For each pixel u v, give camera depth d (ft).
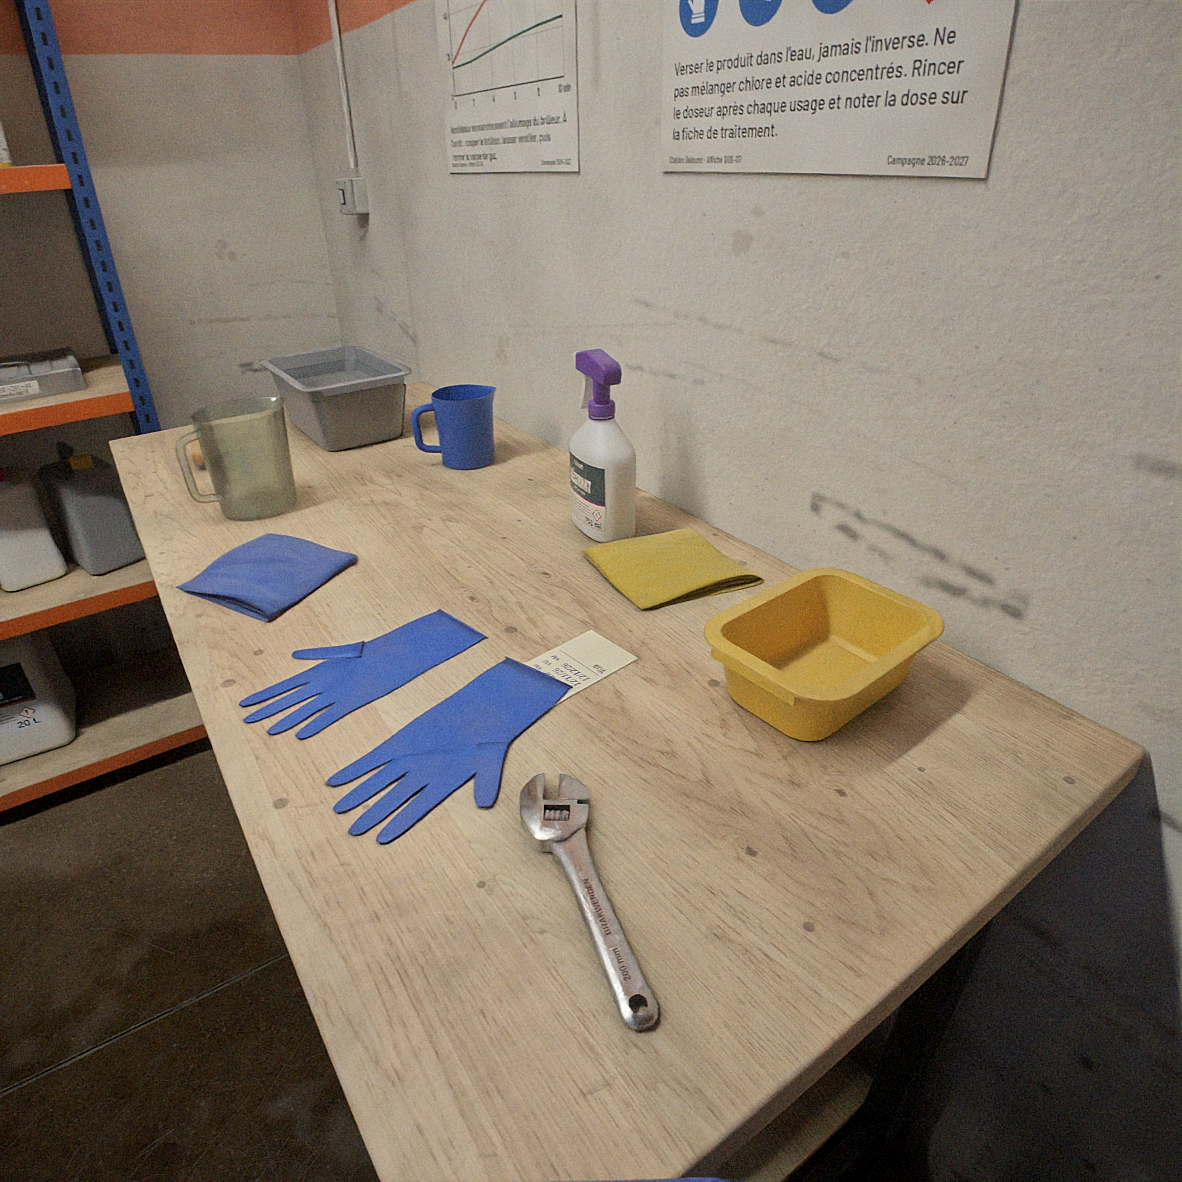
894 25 2.008
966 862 1.707
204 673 2.394
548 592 2.817
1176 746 1.971
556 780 1.967
